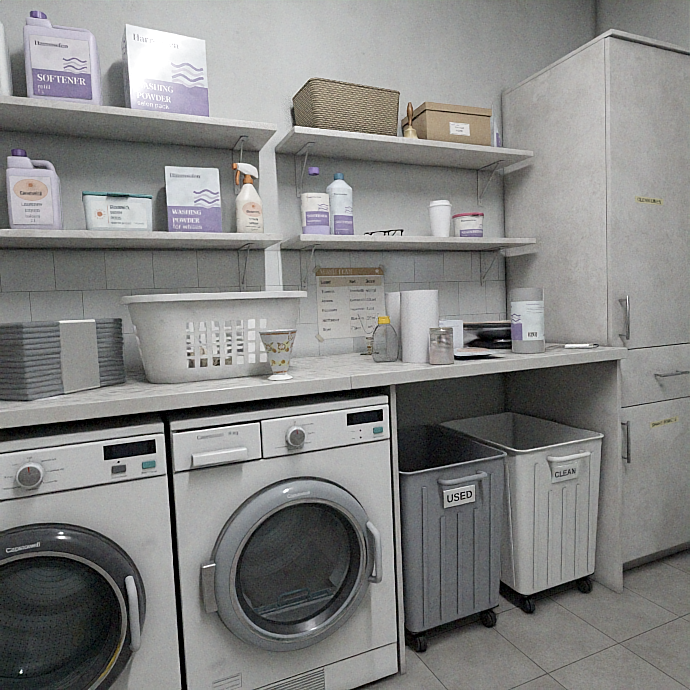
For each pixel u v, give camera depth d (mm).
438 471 1601
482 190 2336
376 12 2090
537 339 1777
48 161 1548
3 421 1088
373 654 1498
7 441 1111
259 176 1927
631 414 1963
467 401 2351
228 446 1295
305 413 1379
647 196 1949
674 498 2085
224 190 1878
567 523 1847
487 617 1745
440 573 1635
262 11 1906
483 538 1696
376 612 1492
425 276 2227
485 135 2054
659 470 2041
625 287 1922
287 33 1947
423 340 1638
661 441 2039
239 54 1879
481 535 1692
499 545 1728
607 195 1883
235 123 1648
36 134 1637
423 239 1937
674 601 1857
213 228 1719
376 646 1497
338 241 1809
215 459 1258
